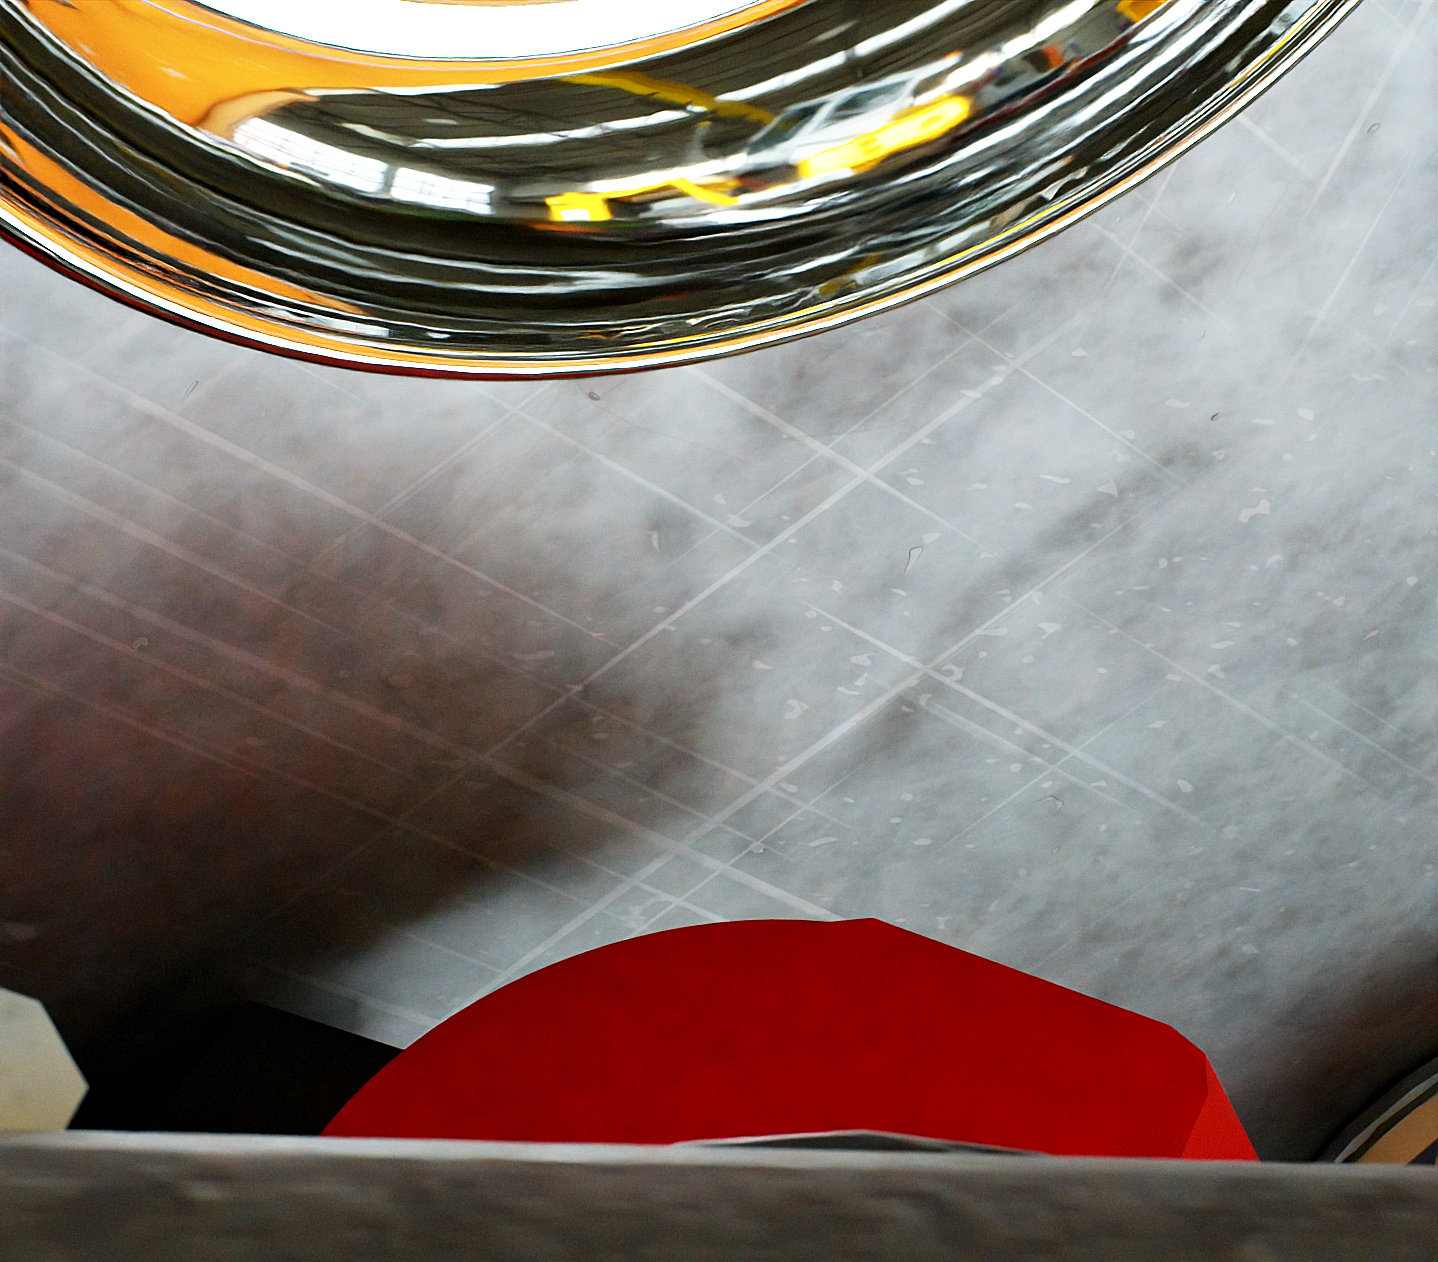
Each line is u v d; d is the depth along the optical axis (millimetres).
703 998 348
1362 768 442
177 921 366
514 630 360
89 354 314
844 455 365
